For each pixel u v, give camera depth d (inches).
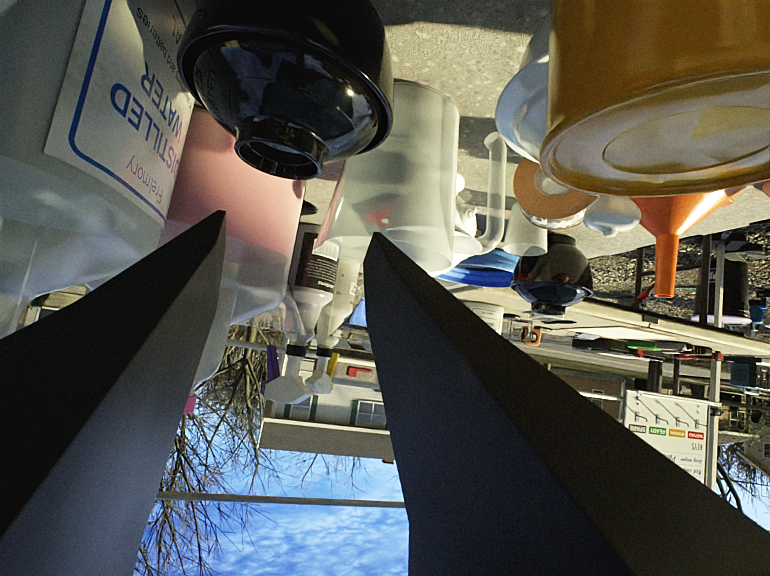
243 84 7.22
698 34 2.92
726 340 53.32
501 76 11.03
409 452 2.92
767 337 210.57
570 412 2.07
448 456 2.44
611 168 4.60
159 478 2.57
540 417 1.98
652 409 82.33
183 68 7.97
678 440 83.85
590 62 3.50
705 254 62.19
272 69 6.99
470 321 2.65
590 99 3.42
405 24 9.79
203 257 2.55
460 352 2.31
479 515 2.17
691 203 13.84
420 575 2.82
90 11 6.80
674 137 3.85
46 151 6.40
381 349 3.34
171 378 2.35
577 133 3.88
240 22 6.57
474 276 32.84
